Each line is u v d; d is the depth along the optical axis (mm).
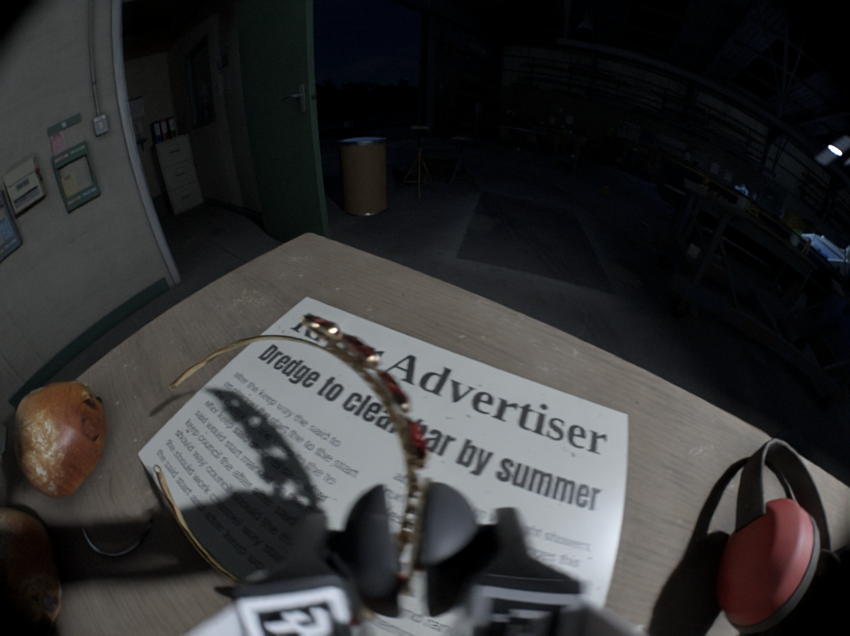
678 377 1059
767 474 97
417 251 1898
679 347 1220
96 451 117
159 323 240
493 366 212
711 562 72
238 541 104
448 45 6307
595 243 2198
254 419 163
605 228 2542
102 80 598
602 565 93
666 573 81
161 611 63
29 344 715
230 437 151
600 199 3534
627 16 3642
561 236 2238
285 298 273
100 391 165
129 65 1568
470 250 1932
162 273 1495
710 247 1081
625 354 1196
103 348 1121
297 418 166
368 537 52
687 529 97
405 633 78
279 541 109
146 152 2475
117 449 131
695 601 57
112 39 482
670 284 1365
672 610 60
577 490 129
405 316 255
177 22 1293
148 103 2123
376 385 105
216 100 1837
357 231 2146
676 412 167
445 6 5403
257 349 209
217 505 117
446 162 3488
